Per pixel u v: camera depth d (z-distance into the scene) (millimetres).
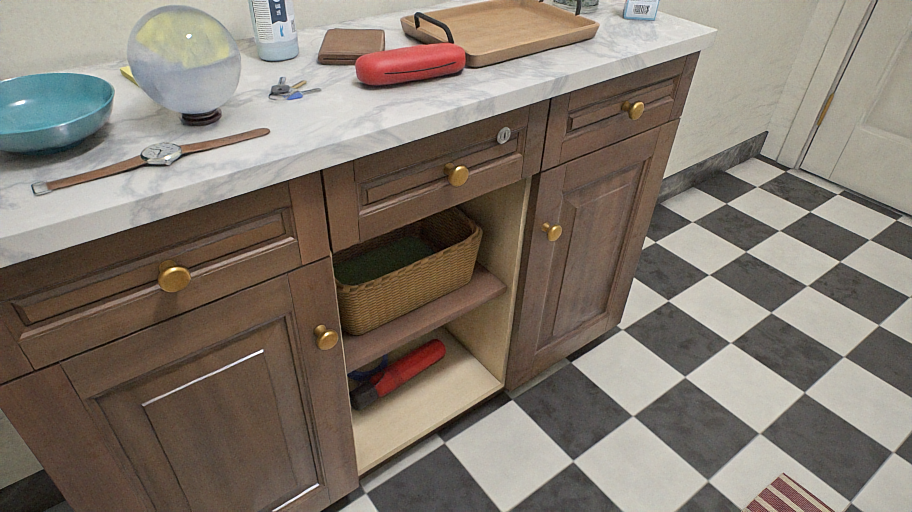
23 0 747
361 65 762
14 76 781
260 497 955
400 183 786
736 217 2041
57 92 675
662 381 1458
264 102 738
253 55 862
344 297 949
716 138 2127
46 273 566
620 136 1051
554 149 952
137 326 655
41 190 567
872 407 1420
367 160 730
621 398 1413
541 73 846
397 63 765
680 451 1305
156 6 837
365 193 762
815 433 1355
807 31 2116
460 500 1197
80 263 581
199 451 816
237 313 730
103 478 737
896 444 1341
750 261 1849
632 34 995
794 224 2019
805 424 1374
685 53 1004
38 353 603
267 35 818
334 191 724
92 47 816
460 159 832
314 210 720
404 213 818
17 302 570
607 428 1345
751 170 2303
